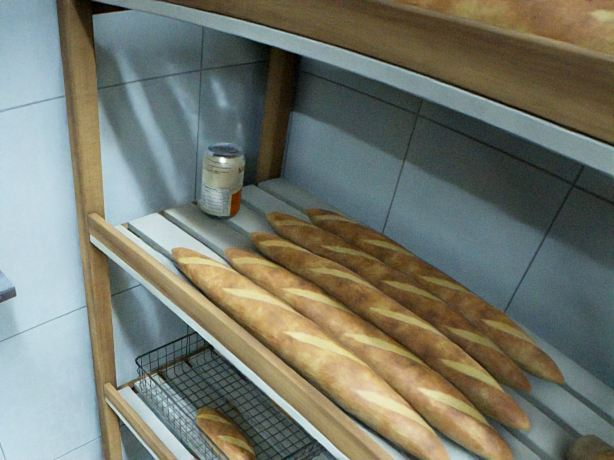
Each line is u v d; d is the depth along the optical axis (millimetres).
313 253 756
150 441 1033
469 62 272
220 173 790
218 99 866
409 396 574
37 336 1023
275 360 600
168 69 776
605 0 264
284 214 802
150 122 831
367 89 742
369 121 770
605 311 608
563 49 233
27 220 839
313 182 933
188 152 915
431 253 801
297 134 903
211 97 856
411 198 781
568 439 576
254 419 1098
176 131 870
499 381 613
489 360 608
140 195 928
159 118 834
